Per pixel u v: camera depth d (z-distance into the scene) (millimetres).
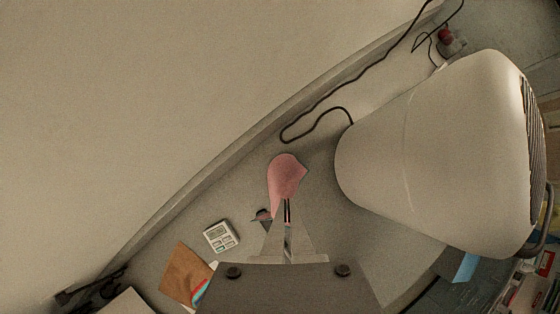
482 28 233
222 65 120
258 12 91
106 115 72
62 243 90
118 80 63
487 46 263
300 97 312
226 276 58
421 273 386
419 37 425
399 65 418
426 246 391
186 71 99
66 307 195
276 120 317
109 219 163
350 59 315
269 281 56
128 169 131
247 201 403
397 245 393
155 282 391
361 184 264
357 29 211
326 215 400
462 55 414
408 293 1241
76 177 76
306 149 407
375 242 395
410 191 146
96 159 87
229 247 375
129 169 133
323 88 347
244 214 401
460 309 632
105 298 375
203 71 111
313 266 62
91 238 148
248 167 406
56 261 87
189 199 356
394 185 173
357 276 53
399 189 165
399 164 160
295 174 279
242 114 235
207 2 62
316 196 402
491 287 491
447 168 94
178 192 305
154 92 92
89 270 211
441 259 1014
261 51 136
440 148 101
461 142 80
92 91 53
